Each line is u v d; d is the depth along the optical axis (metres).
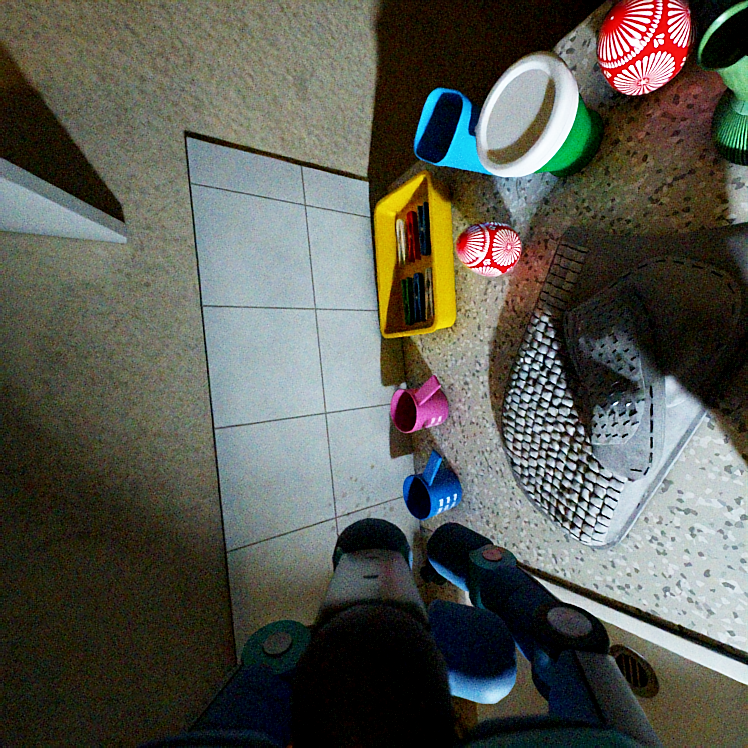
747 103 0.224
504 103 0.327
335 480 0.537
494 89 0.330
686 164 0.296
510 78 0.319
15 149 0.375
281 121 0.533
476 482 0.506
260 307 0.492
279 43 0.538
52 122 0.392
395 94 0.652
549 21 0.945
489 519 0.492
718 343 0.270
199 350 0.456
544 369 0.391
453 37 0.743
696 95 0.288
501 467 0.470
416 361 0.591
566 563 0.407
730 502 0.290
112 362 0.408
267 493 0.483
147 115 0.441
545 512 0.409
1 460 0.356
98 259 0.407
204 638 0.441
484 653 0.077
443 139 0.421
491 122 0.340
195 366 0.453
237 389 0.470
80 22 0.410
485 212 0.459
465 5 0.769
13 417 0.362
